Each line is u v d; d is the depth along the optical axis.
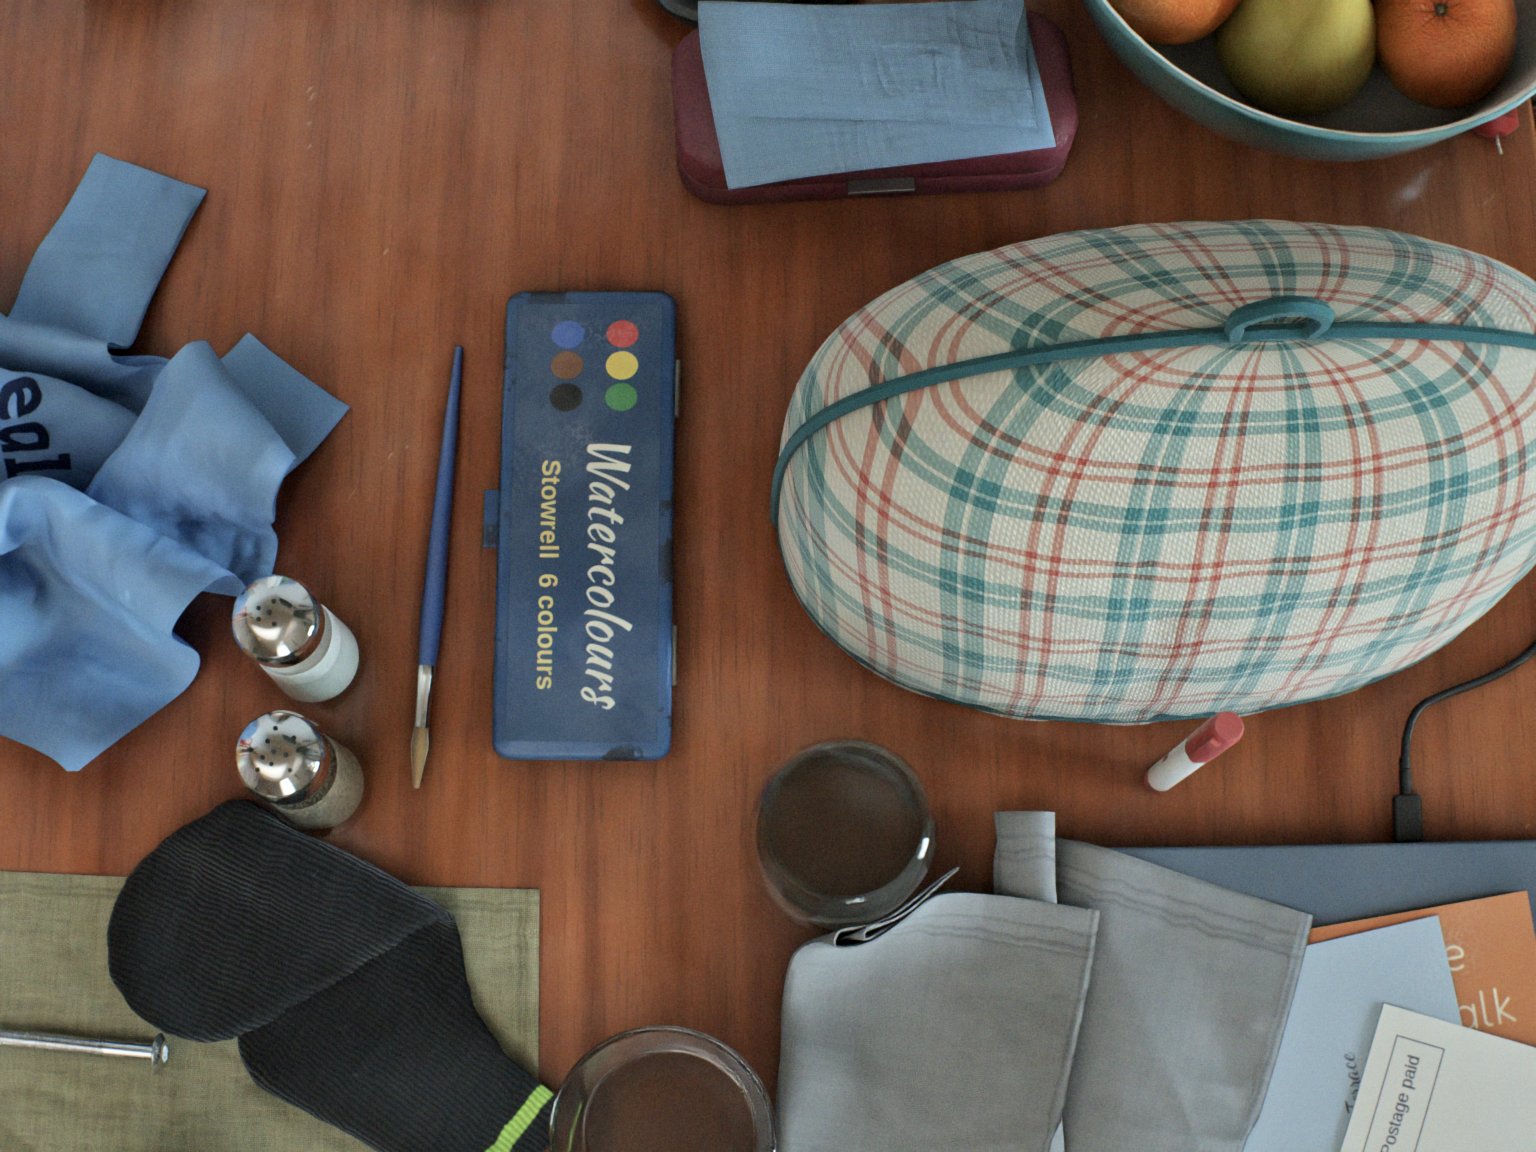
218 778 0.836
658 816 0.834
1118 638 0.748
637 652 0.831
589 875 0.829
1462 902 0.805
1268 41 0.833
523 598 0.836
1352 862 0.811
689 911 0.826
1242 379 0.672
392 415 0.871
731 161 0.850
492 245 0.889
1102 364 0.675
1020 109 0.856
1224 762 0.841
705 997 0.818
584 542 0.841
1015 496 0.697
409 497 0.863
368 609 0.852
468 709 0.843
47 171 0.897
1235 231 0.721
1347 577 0.725
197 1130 0.802
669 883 0.828
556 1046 0.813
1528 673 0.851
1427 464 0.692
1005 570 0.722
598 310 0.864
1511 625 0.856
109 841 0.829
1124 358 0.674
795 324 0.882
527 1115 0.797
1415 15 0.831
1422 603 0.752
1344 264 0.694
